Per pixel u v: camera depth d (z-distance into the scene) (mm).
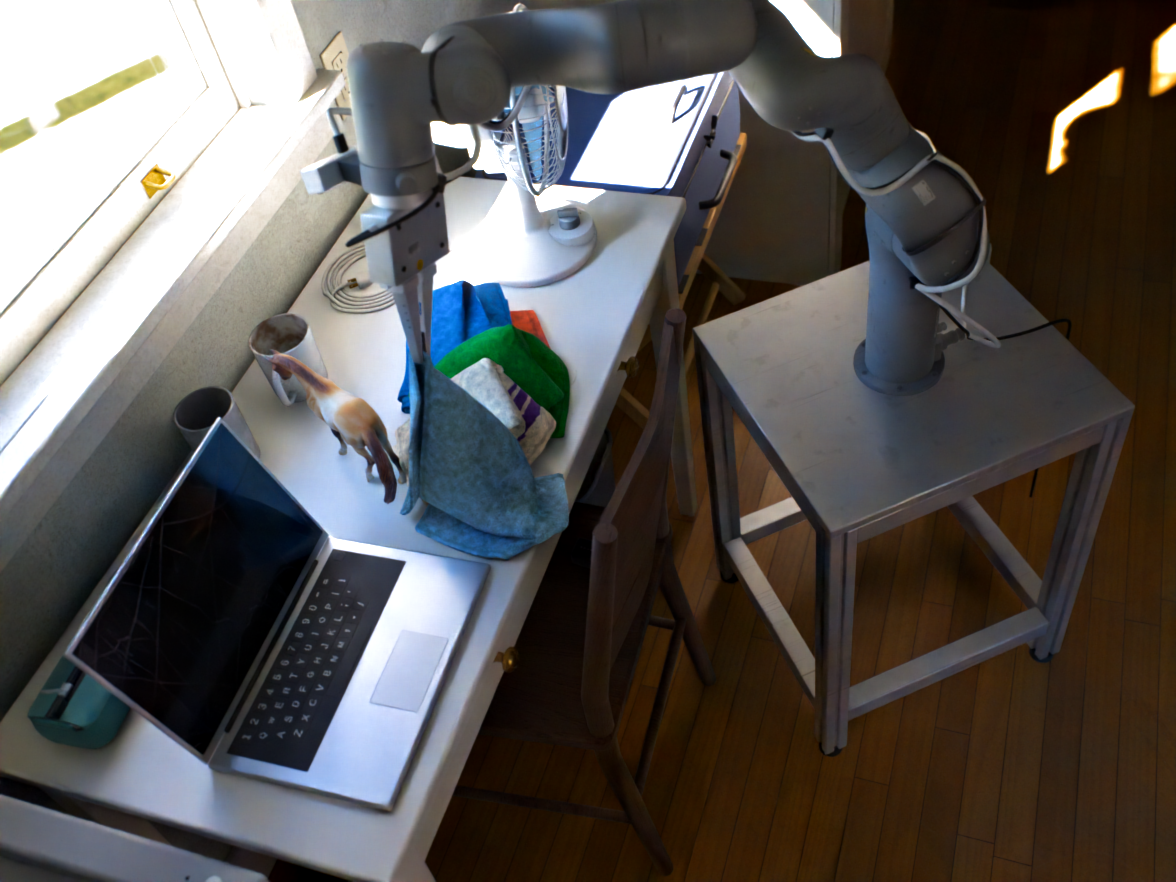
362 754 1236
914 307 1510
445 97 1090
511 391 1484
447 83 1084
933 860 1833
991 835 1846
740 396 1655
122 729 1310
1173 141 2888
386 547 1414
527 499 1398
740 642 2132
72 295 1461
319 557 1418
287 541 1374
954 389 1609
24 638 1380
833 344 1697
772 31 1238
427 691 1275
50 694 1284
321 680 1303
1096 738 1927
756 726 2020
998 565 2028
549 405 1517
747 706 2047
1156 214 2726
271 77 1663
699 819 1926
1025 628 1920
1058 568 1825
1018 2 3386
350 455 1538
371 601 1364
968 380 1617
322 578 1395
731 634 2146
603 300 1670
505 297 1704
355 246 1822
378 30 1909
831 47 2257
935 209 1294
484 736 2078
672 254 1854
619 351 1601
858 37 2680
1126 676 1990
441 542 1418
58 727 1262
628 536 1291
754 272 2750
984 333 1464
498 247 1739
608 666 1421
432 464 1353
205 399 1518
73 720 1259
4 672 1359
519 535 1384
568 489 1567
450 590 1359
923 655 1913
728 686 2077
